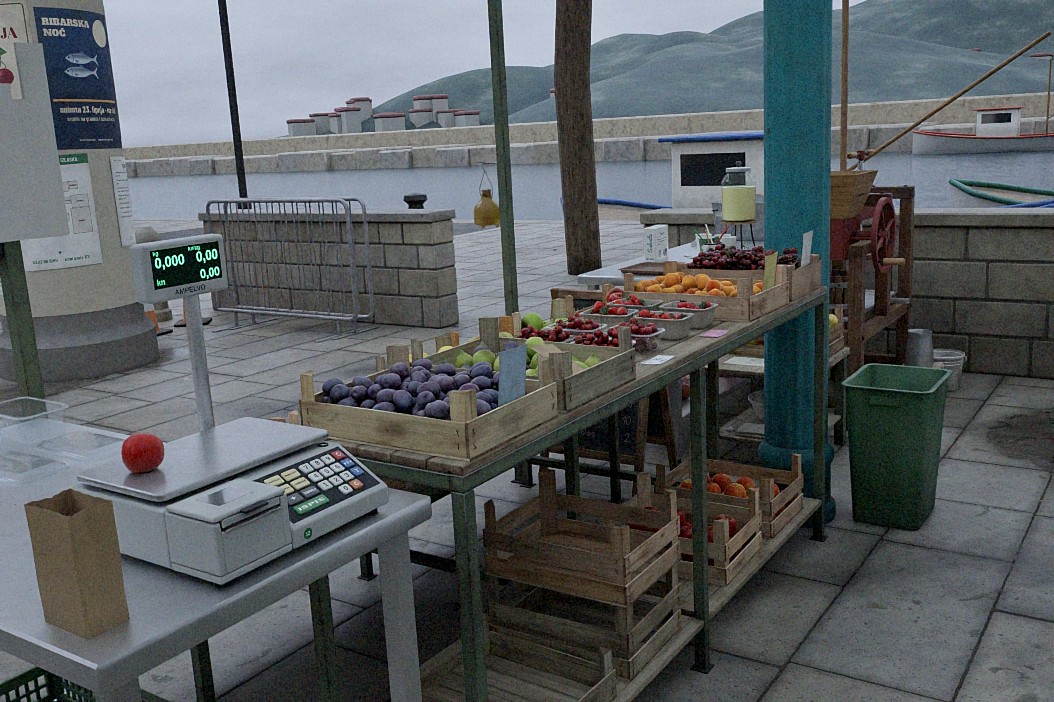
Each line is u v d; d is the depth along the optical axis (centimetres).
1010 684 252.7
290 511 147.3
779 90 330.1
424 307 756.6
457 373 207.6
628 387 218.0
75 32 627.3
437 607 310.5
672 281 301.4
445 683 238.7
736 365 414.0
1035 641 272.1
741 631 286.0
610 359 211.6
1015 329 530.2
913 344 495.6
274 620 307.9
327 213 788.1
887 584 309.4
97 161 646.6
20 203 227.4
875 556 329.3
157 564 145.5
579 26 932.5
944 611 291.0
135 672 121.7
